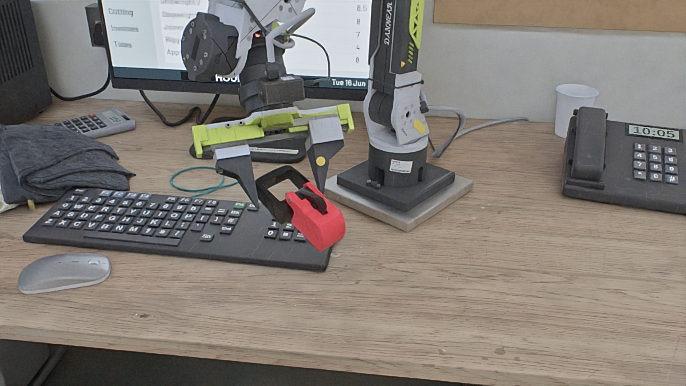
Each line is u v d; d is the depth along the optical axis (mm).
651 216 969
